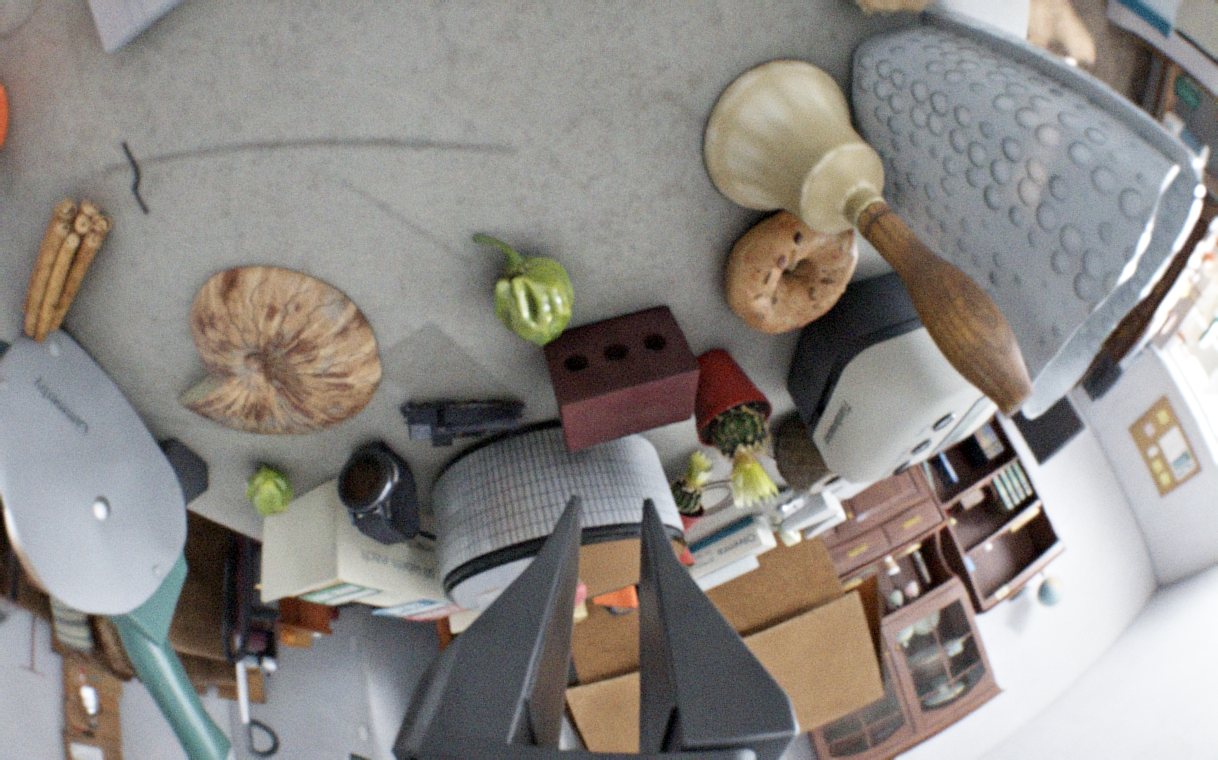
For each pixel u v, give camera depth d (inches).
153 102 3.46
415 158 6.16
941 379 9.08
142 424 7.58
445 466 13.58
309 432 9.84
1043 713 51.73
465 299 8.76
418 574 13.81
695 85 6.21
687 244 9.02
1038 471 84.50
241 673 40.53
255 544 53.59
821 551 34.11
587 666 34.84
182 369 7.56
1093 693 40.66
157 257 5.44
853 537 83.10
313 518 12.04
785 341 12.73
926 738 56.79
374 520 10.40
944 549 82.64
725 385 11.16
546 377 11.38
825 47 5.75
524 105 5.96
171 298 6.19
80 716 42.34
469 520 11.59
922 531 78.00
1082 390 82.87
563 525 4.57
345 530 11.70
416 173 6.37
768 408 11.60
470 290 8.62
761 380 14.15
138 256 5.20
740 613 33.65
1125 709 25.84
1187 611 26.88
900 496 83.02
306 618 67.26
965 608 68.30
